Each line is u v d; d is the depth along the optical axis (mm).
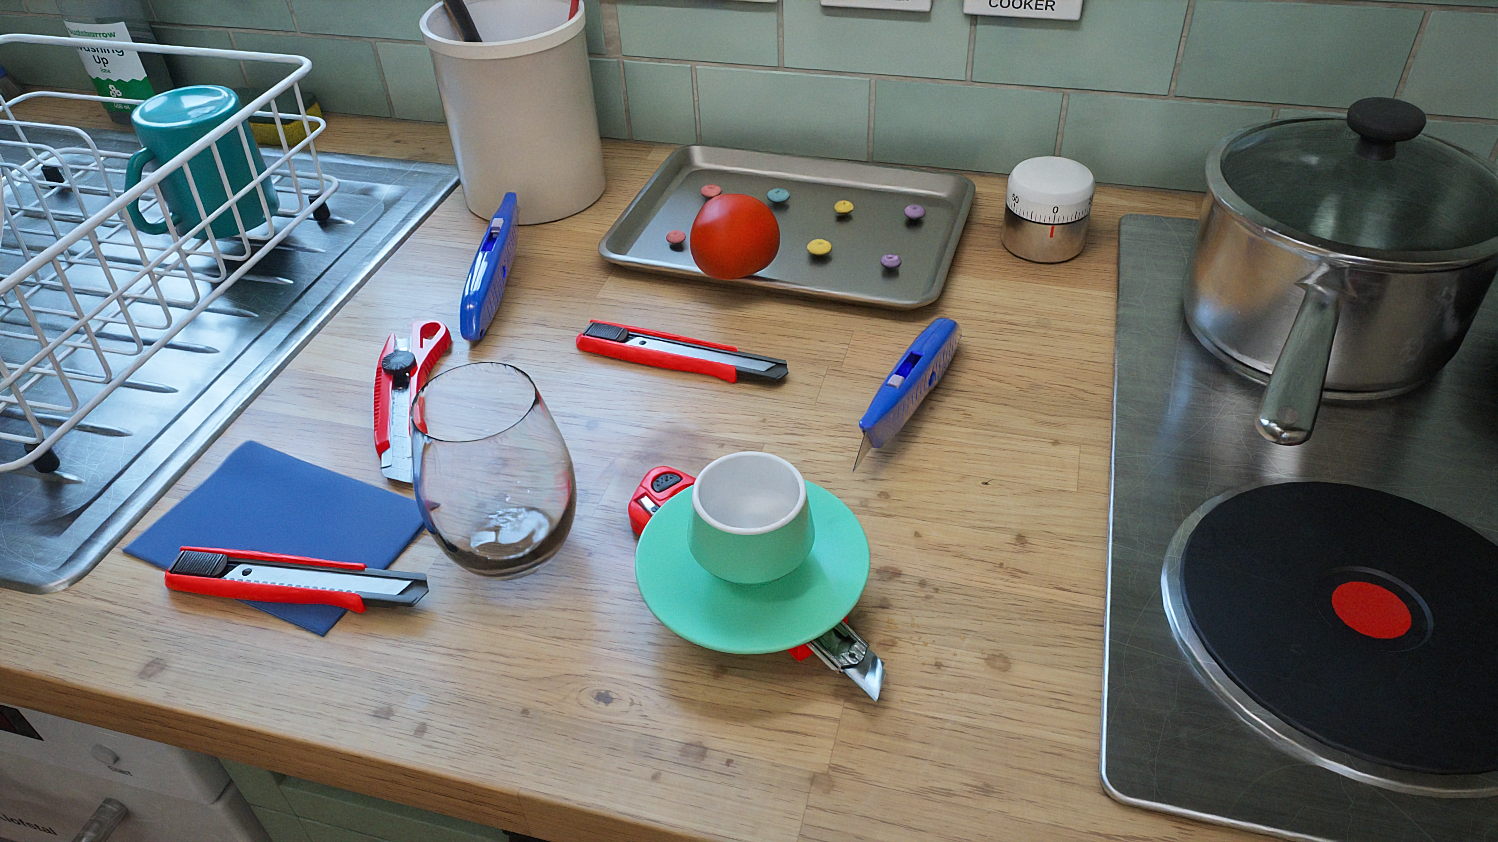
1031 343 725
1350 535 566
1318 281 614
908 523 605
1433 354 638
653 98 935
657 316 766
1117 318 733
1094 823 466
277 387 722
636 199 858
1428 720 482
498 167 835
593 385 710
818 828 470
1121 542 580
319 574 577
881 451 650
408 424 670
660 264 784
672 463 650
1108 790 473
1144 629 536
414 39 961
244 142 773
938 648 539
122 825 750
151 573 599
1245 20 768
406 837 659
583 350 738
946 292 774
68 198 944
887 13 833
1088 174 775
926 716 510
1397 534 565
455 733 513
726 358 712
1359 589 541
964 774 486
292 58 838
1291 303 631
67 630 571
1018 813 471
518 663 543
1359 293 608
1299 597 537
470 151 835
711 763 496
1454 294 608
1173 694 507
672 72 914
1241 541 566
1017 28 814
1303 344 548
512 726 515
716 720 513
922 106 875
